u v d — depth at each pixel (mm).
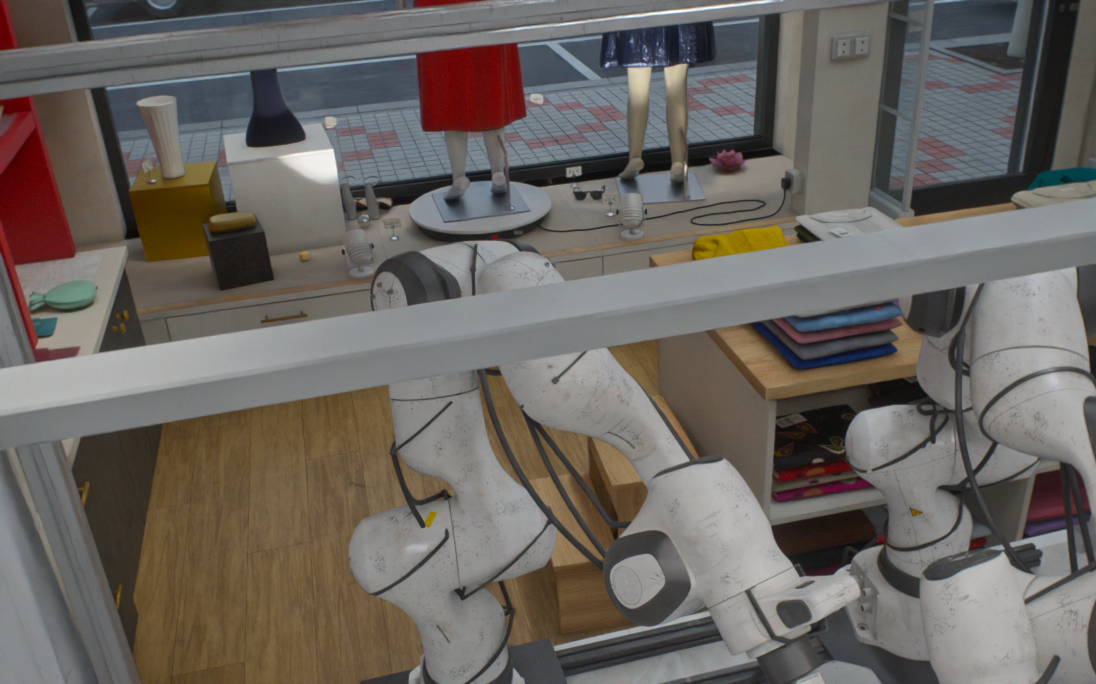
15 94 1024
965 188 5244
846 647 1549
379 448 3683
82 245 4372
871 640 1548
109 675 1371
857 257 432
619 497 2626
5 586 1111
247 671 2763
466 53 3919
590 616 2796
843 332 2303
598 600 2775
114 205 4326
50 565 1314
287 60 1073
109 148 4333
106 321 3030
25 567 1213
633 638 1600
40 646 1225
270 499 3448
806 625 876
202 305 3774
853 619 1587
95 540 2537
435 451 1219
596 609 2789
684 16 1155
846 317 2278
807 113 4009
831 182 4131
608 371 1058
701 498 937
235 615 2959
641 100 4378
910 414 1391
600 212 4385
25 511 1264
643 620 986
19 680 1131
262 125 4063
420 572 1233
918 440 1370
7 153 2876
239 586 3069
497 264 1083
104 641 1353
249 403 380
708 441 2767
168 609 2998
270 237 4119
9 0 3890
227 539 3272
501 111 4080
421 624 1290
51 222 3364
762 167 4773
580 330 401
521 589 2983
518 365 1050
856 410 2787
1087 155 5306
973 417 1313
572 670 1573
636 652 1596
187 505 3446
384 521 1252
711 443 2746
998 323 1019
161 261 4165
